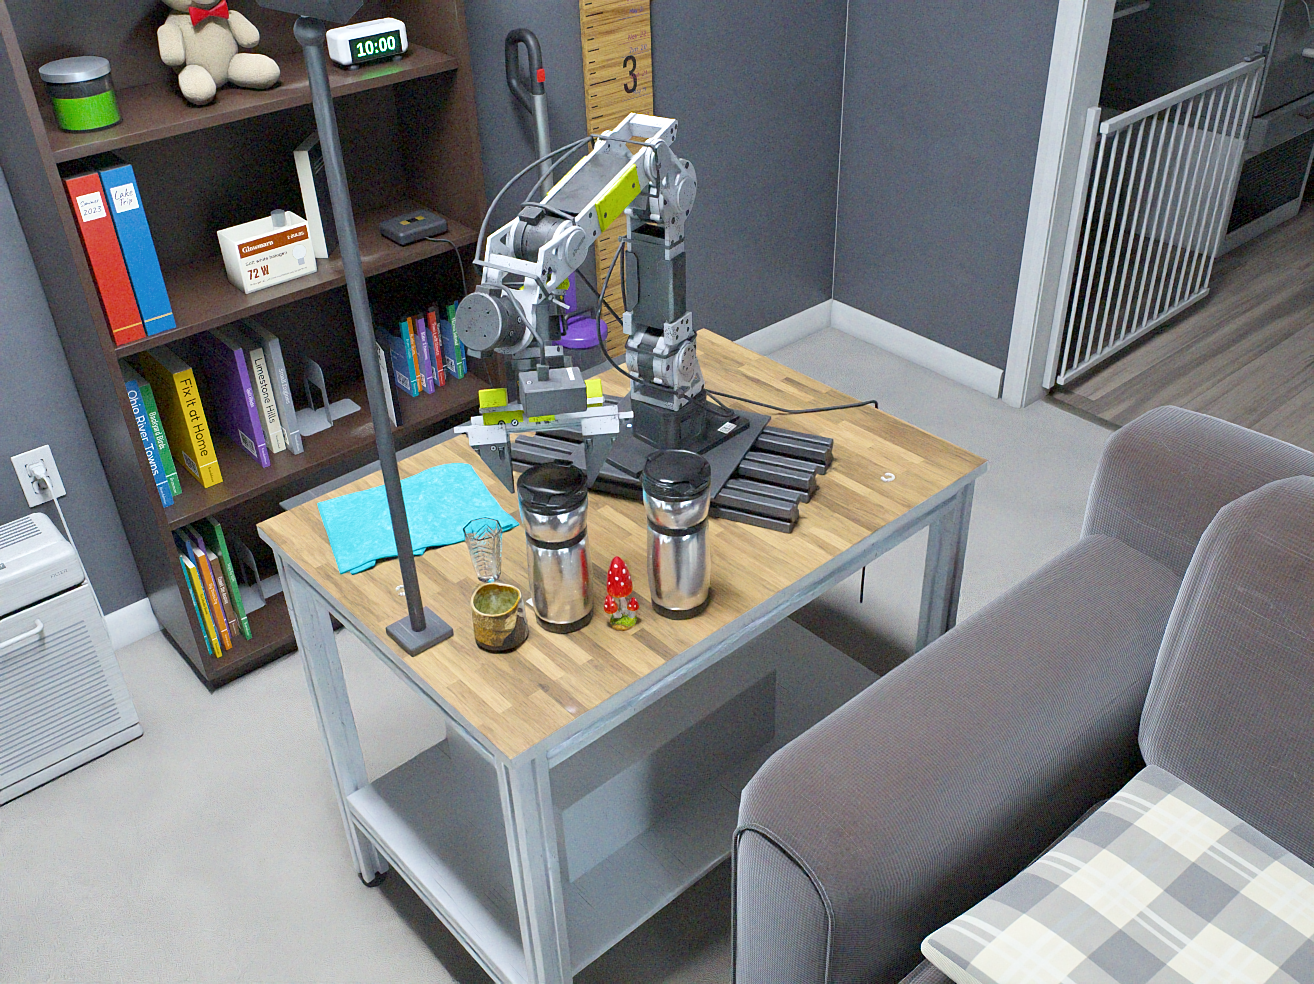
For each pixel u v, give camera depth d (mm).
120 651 2616
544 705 1381
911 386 3459
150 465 2259
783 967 1503
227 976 1953
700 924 2006
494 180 2770
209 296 2237
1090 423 3265
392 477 1350
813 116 3366
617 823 1816
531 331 1281
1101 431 3230
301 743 2374
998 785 1479
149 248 2047
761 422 1788
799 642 2223
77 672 2244
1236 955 1273
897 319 3575
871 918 1398
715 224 3291
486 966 1732
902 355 3599
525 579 1572
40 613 2149
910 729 1484
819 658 2186
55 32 2052
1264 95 3824
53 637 2184
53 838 2197
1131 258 4136
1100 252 4185
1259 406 3311
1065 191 3022
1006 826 1509
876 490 1716
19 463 2326
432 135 2443
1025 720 1519
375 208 2580
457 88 2302
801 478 1675
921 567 2772
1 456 2304
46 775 2293
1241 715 1501
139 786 2294
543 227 1341
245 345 2357
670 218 1526
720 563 1588
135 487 2266
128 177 1978
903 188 3368
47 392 2311
